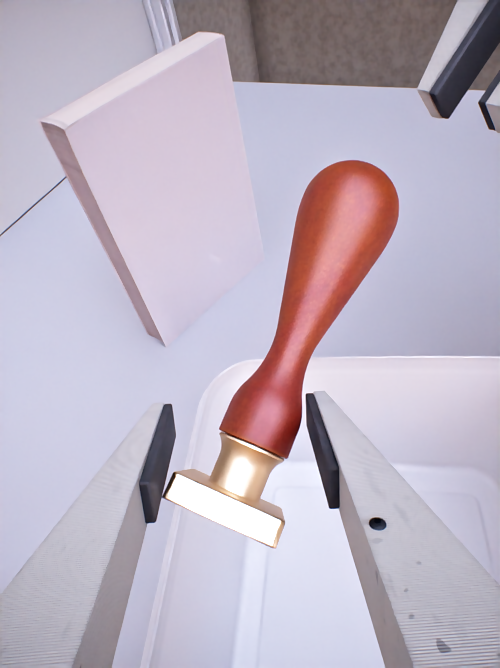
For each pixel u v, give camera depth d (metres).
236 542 0.267
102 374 0.389
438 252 0.418
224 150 0.350
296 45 1.085
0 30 0.492
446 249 0.419
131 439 0.101
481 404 0.246
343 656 0.242
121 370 0.389
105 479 0.087
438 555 0.065
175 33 0.687
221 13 0.976
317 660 0.243
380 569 0.063
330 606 0.257
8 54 0.505
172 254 0.357
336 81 1.108
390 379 0.241
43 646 0.056
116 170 0.290
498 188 0.460
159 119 0.297
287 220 0.480
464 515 0.276
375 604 0.066
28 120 0.544
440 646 0.052
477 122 0.539
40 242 0.524
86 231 0.524
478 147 0.508
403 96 0.604
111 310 0.437
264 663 0.246
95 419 0.362
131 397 0.370
